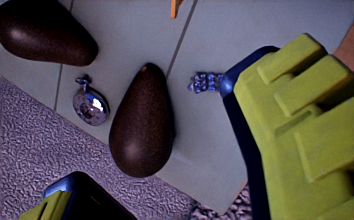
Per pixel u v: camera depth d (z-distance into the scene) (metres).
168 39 0.388
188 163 0.463
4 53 0.511
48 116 0.609
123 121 0.397
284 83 0.059
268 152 0.051
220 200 0.472
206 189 0.473
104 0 0.396
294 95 0.054
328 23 0.310
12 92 0.621
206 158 0.447
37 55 0.398
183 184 0.486
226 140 0.421
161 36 0.389
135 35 0.402
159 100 0.399
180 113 0.430
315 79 0.053
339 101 0.051
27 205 0.494
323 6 0.304
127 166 0.403
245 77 0.068
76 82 0.462
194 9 0.358
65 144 0.582
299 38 0.064
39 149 0.561
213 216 0.553
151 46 0.401
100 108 0.462
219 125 0.415
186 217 0.555
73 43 0.405
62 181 0.087
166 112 0.408
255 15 0.335
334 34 0.312
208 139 0.431
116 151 0.402
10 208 0.481
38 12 0.389
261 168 0.051
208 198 0.480
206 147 0.438
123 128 0.397
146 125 0.394
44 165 0.544
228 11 0.345
